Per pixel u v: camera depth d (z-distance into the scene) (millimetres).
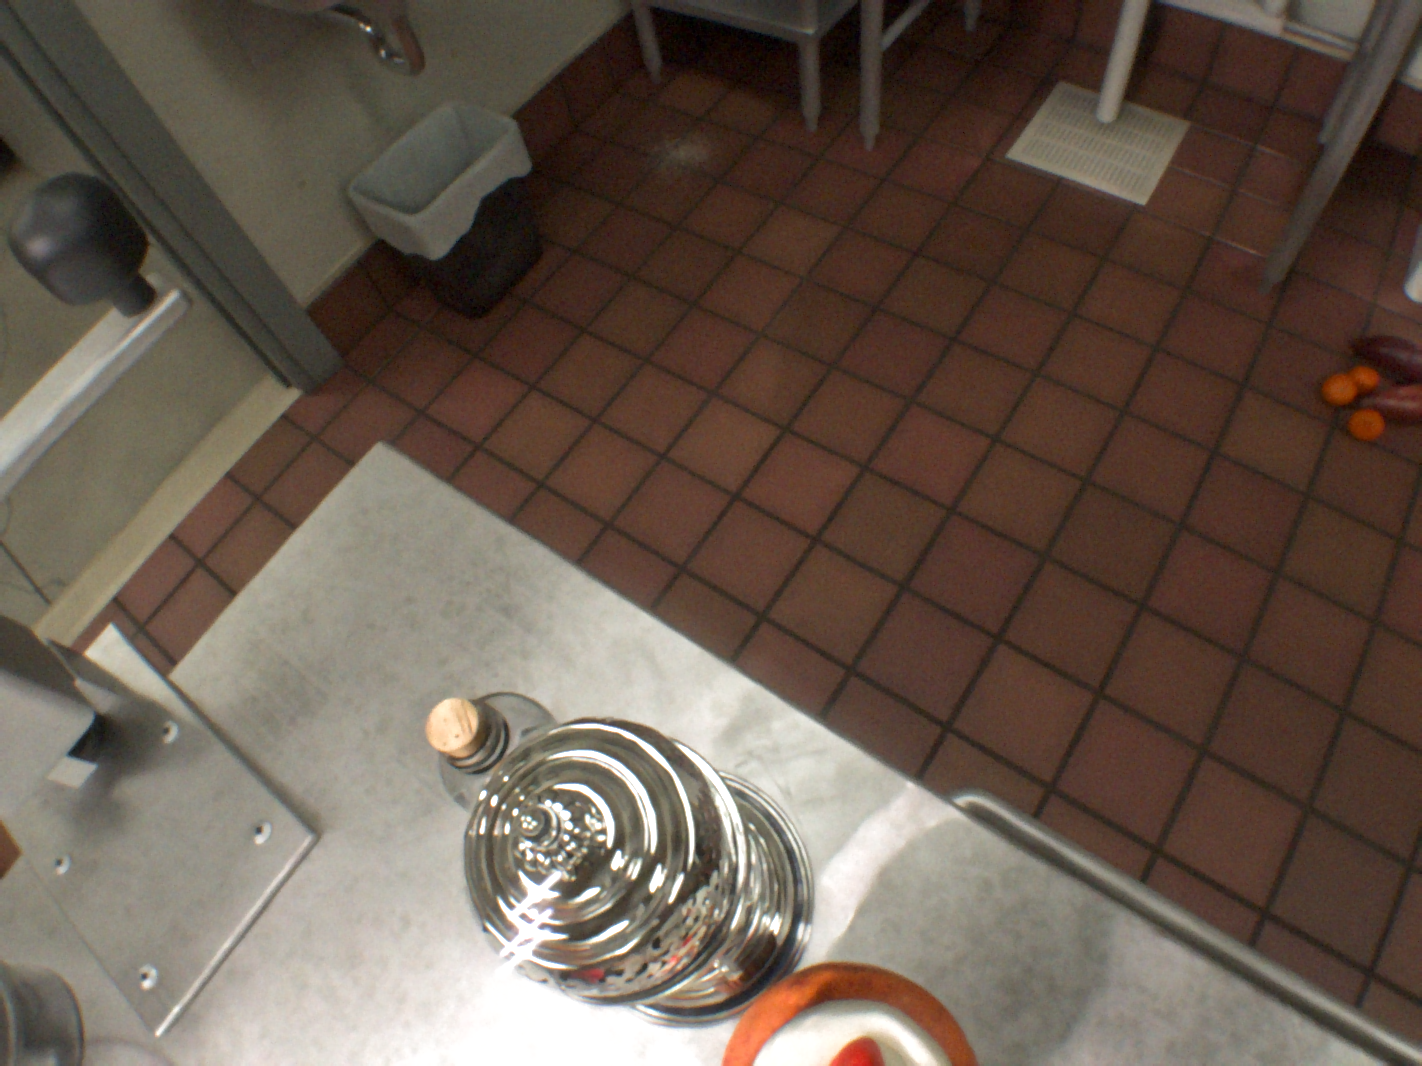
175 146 1204
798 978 234
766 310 1589
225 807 327
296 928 305
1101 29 1786
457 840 313
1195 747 1109
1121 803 1090
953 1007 263
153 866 319
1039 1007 258
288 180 1411
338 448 1585
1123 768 1111
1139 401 1376
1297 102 1633
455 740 226
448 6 1499
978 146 1720
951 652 1225
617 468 1468
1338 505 1235
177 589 1490
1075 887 274
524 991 284
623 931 151
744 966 266
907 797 297
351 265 1607
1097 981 259
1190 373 1387
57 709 302
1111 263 1523
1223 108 1684
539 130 1843
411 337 1699
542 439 1522
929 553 1304
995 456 1368
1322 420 1310
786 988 232
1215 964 255
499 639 350
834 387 1481
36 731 297
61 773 318
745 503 1398
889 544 1322
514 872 153
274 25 1240
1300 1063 236
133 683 361
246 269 1408
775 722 317
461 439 1550
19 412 284
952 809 293
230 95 1251
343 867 314
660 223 1745
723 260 1667
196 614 1455
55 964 308
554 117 1861
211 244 1331
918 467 1379
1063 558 1267
